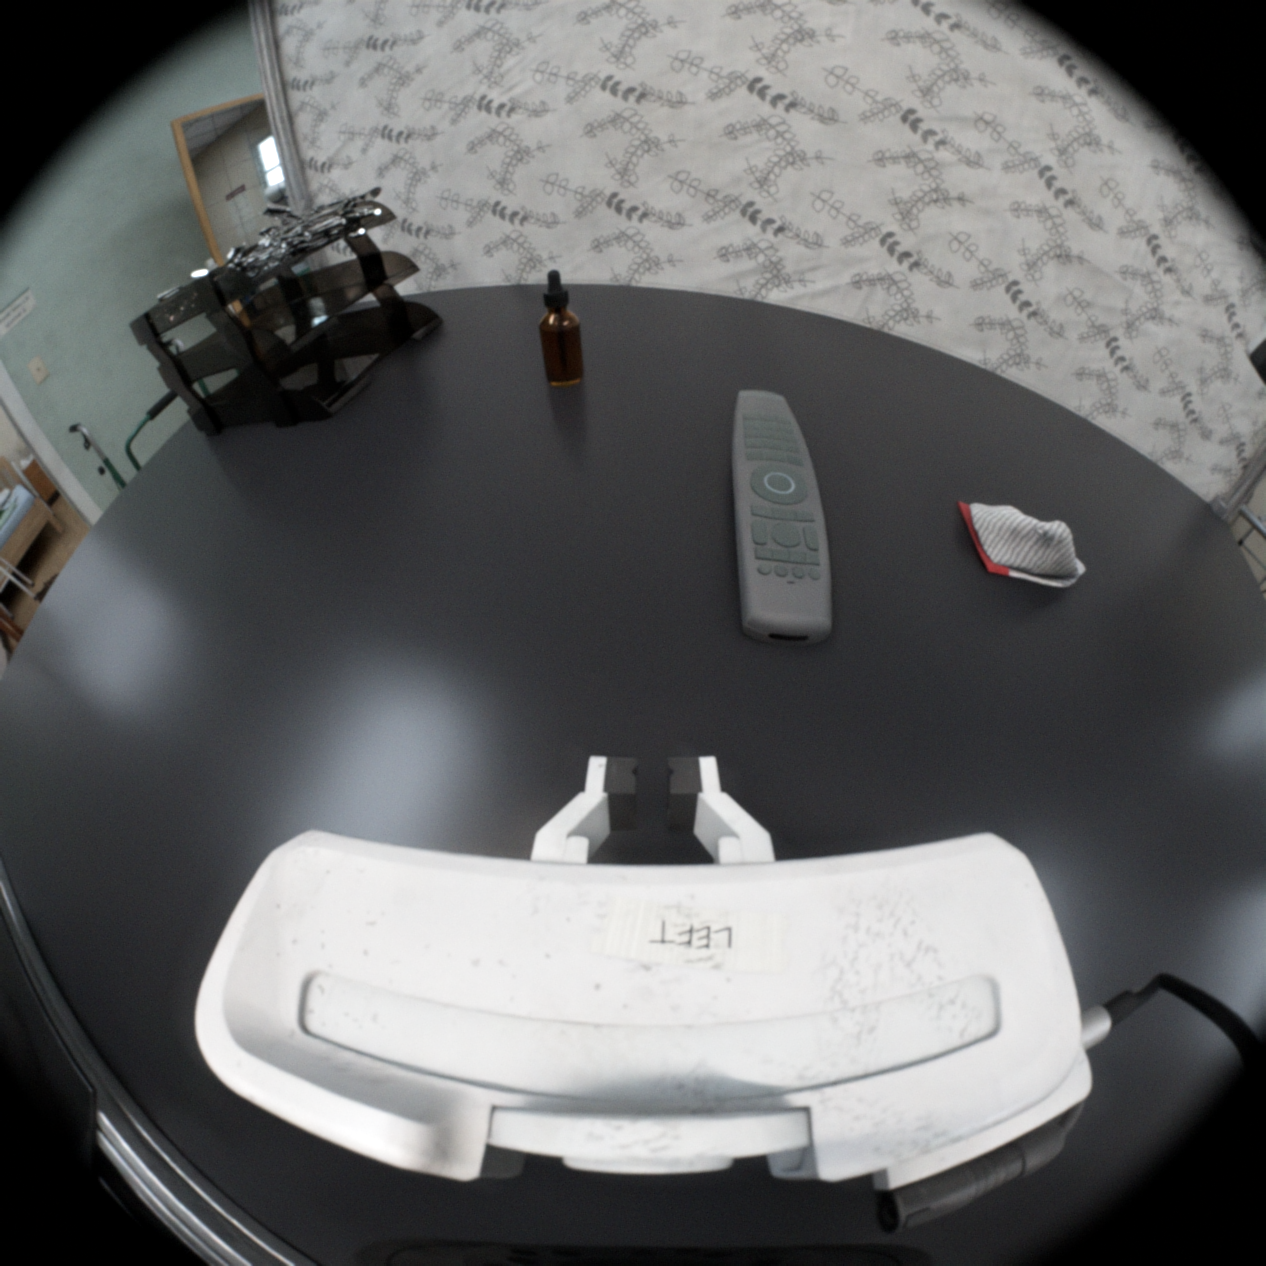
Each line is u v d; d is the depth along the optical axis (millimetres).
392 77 306
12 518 1481
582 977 76
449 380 454
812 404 407
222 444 450
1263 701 201
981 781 215
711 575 294
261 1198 79
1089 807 196
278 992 63
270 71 217
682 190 459
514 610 284
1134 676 240
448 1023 68
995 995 60
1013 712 235
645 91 333
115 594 321
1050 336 410
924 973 68
